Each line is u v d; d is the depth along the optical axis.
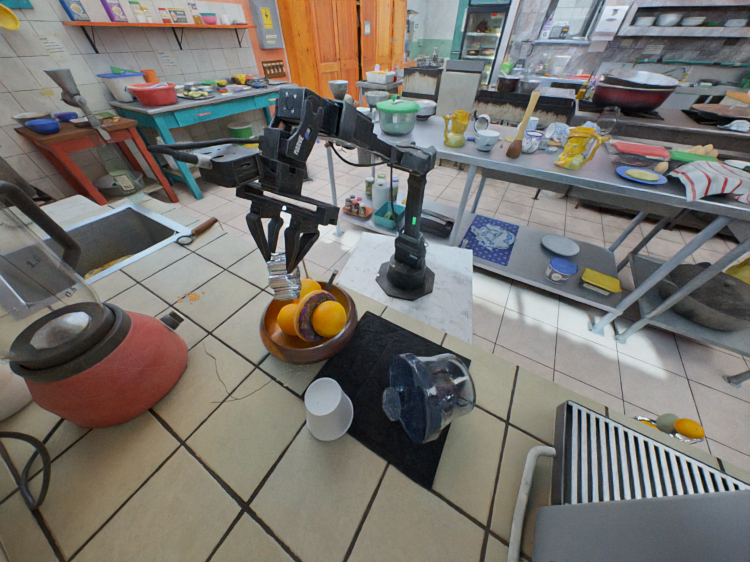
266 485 0.362
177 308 0.588
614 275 1.665
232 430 0.411
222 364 0.491
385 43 4.738
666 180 1.091
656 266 1.704
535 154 1.355
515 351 1.502
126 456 0.384
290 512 0.342
